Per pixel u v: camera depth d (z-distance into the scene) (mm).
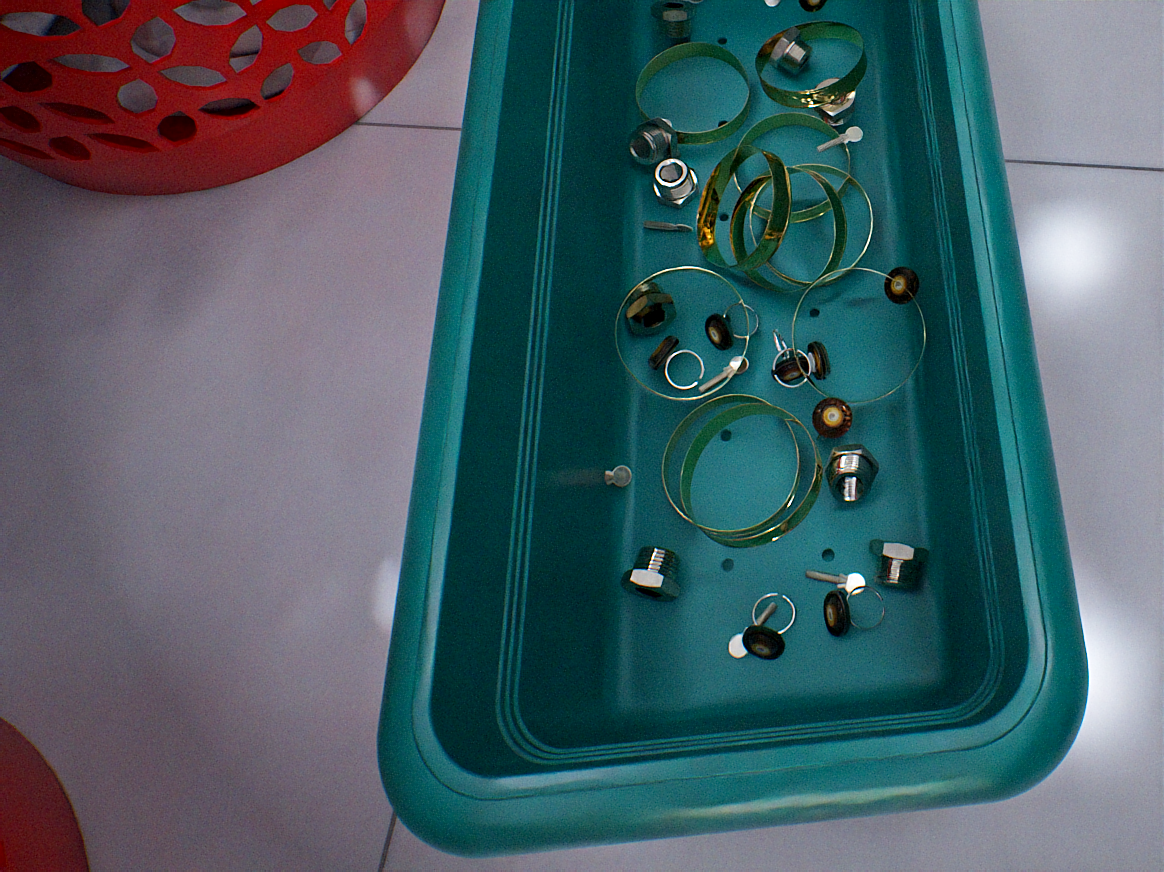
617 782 279
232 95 500
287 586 459
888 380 500
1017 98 594
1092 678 444
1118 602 460
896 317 517
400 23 570
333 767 425
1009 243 367
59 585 458
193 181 545
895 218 543
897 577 437
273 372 508
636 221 541
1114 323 526
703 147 565
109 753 426
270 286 531
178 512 474
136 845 411
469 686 315
